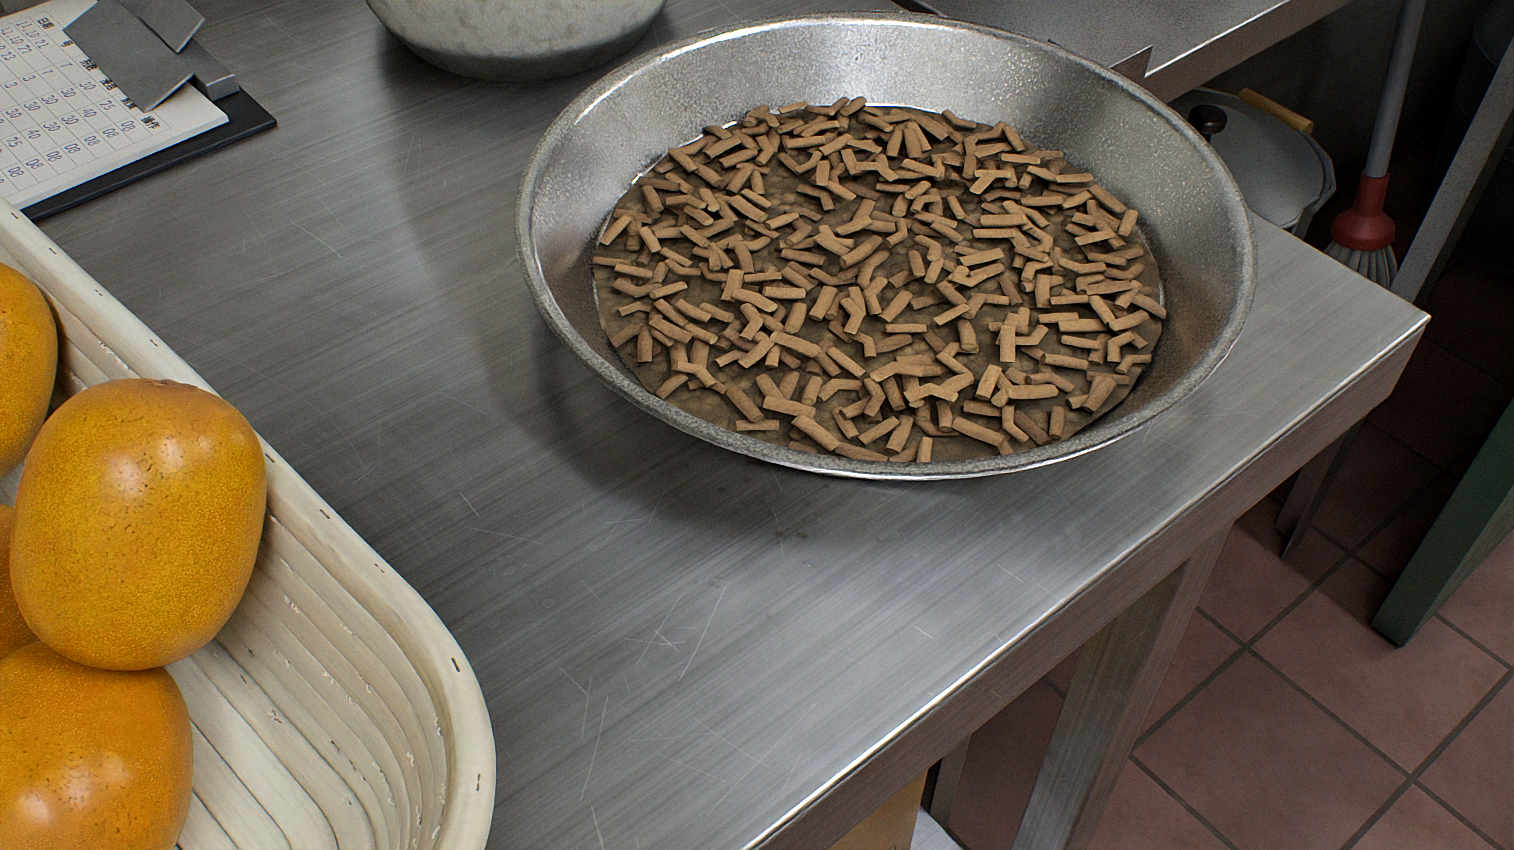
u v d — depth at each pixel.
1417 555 1.312
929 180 0.537
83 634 0.296
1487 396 1.661
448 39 0.564
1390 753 1.311
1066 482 0.431
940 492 0.428
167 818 0.304
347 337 0.474
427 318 0.482
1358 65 1.771
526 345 0.472
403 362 0.465
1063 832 0.810
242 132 0.556
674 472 0.432
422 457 0.435
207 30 0.617
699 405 0.447
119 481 0.290
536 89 0.587
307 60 0.601
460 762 0.280
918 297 0.487
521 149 0.555
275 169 0.543
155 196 0.529
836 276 0.490
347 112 0.572
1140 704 0.710
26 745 0.290
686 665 0.381
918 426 0.440
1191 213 0.496
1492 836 1.251
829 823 0.373
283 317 0.481
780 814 0.349
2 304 0.361
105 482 0.290
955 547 0.412
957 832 1.246
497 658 0.381
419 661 0.301
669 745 0.363
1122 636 0.664
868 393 0.450
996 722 1.328
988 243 0.510
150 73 0.569
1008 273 0.498
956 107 0.570
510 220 0.522
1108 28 0.650
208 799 0.340
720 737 0.365
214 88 0.568
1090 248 0.504
